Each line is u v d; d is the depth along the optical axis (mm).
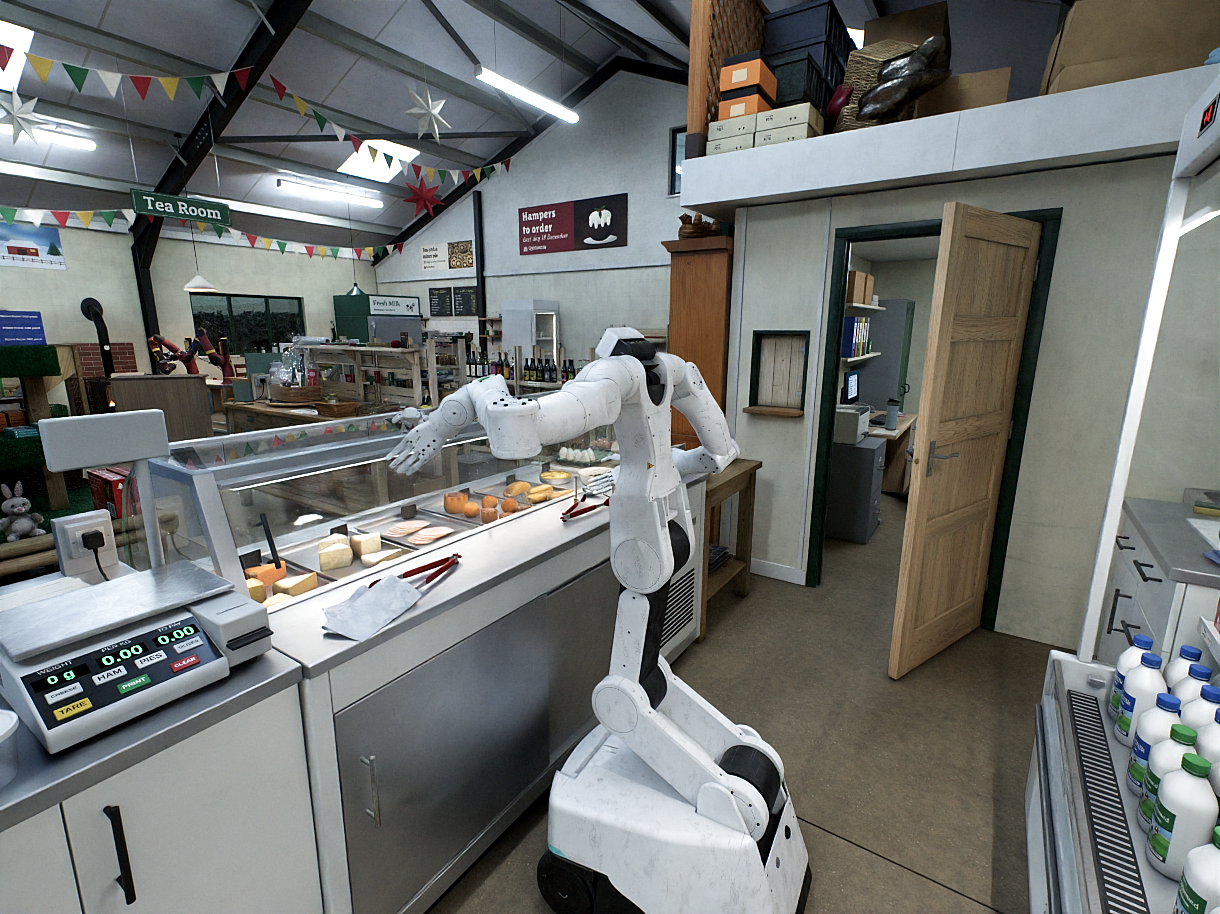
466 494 2356
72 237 8798
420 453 1390
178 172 8195
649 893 1376
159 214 6767
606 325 9824
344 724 1215
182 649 1047
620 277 9512
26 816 820
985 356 2582
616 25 6849
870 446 4154
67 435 1122
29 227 8414
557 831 1464
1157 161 2419
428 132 9373
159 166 8331
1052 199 2618
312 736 1158
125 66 6647
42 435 1103
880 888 1648
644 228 9120
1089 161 2515
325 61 7392
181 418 6907
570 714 1978
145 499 1241
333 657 1158
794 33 3627
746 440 3611
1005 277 2558
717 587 3019
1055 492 2795
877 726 2307
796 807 1918
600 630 2074
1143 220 2471
